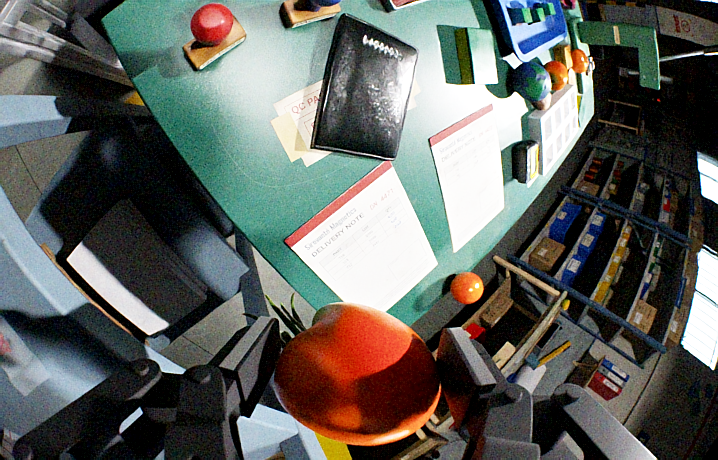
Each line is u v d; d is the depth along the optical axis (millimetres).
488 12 274
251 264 562
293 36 194
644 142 1961
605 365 1083
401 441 1652
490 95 329
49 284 75
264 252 258
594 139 2604
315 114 231
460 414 59
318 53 210
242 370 60
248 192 229
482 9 268
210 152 200
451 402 68
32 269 65
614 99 2892
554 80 349
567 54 364
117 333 115
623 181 2308
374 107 243
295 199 254
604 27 314
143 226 374
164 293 398
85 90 501
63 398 77
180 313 426
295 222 262
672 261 1245
